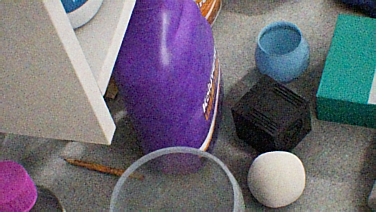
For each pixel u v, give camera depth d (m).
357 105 1.025
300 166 0.989
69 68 0.629
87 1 0.693
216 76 1.053
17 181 0.855
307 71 1.120
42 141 1.130
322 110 1.057
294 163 0.984
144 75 0.903
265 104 1.026
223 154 1.072
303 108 1.019
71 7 0.685
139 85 0.910
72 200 1.072
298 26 1.164
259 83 1.046
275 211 1.016
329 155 1.046
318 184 1.027
